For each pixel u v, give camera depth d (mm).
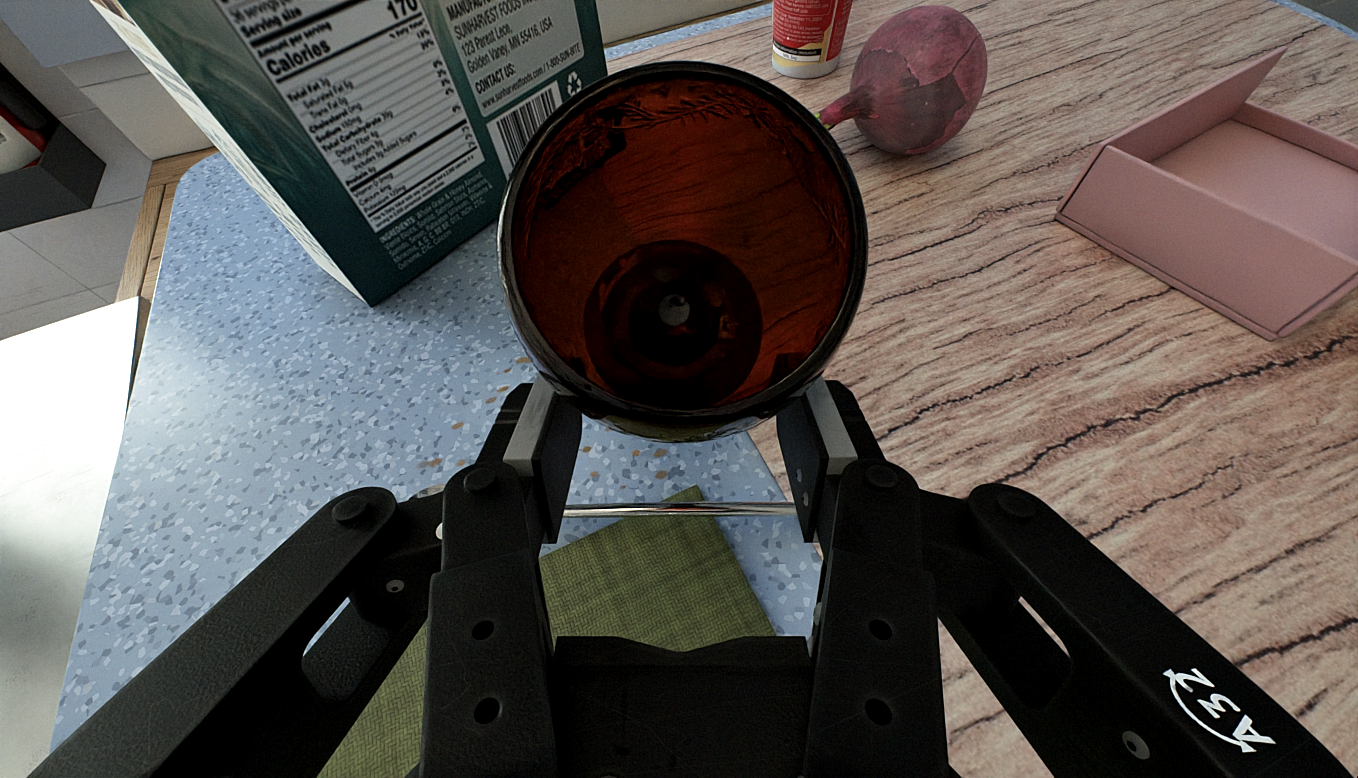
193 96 197
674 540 201
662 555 198
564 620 187
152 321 293
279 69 205
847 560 66
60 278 1075
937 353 241
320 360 268
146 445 246
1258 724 55
